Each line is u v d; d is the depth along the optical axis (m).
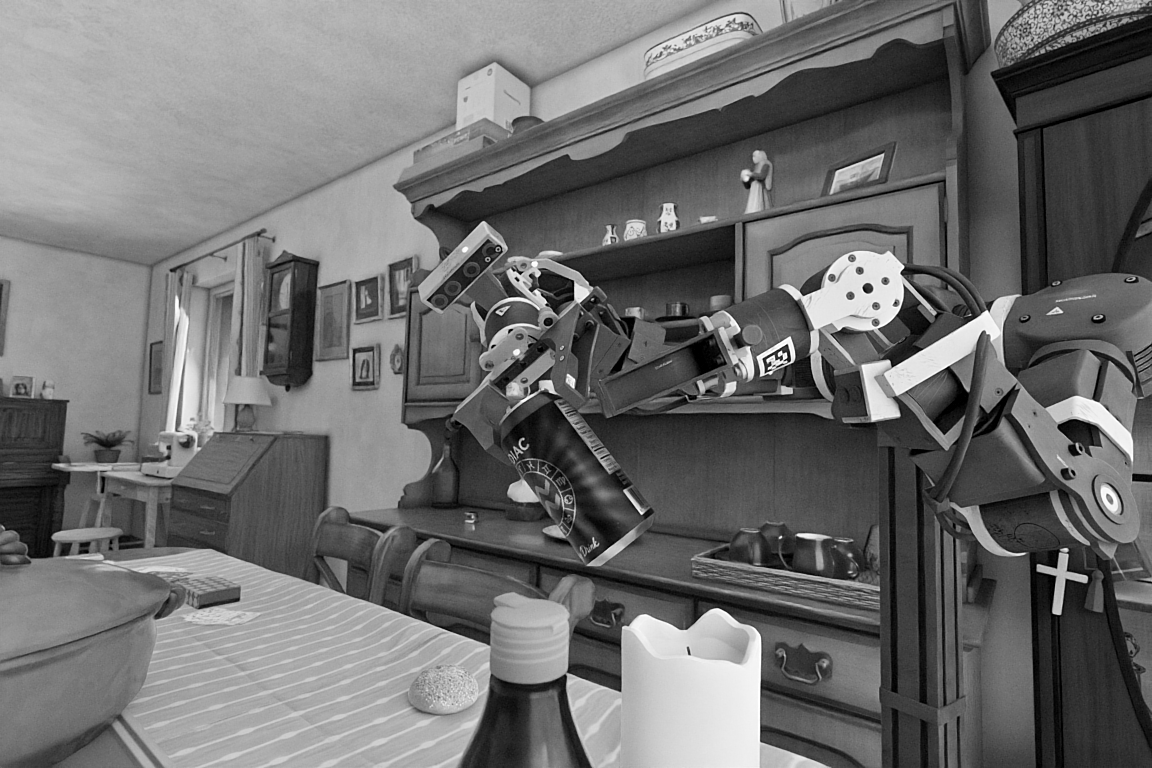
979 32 1.259
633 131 1.586
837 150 1.499
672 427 1.736
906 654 0.629
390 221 2.772
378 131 2.599
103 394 4.648
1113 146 0.914
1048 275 0.961
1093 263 0.922
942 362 0.396
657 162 1.814
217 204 3.510
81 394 4.540
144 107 2.450
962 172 1.206
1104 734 0.876
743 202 1.648
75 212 3.706
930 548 0.616
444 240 2.289
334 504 2.897
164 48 2.060
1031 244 0.979
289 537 2.781
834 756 0.987
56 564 0.574
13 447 3.976
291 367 3.041
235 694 0.648
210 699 0.635
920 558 0.632
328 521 1.480
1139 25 0.880
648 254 1.631
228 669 0.714
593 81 2.053
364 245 2.898
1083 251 0.931
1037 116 0.986
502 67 2.120
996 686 1.238
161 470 3.416
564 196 2.069
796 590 1.062
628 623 1.244
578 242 2.014
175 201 3.480
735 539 1.205
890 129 1.425
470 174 1.967
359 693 0.658
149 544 3.222
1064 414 0.449
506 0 1.790
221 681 0.680
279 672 0.709
